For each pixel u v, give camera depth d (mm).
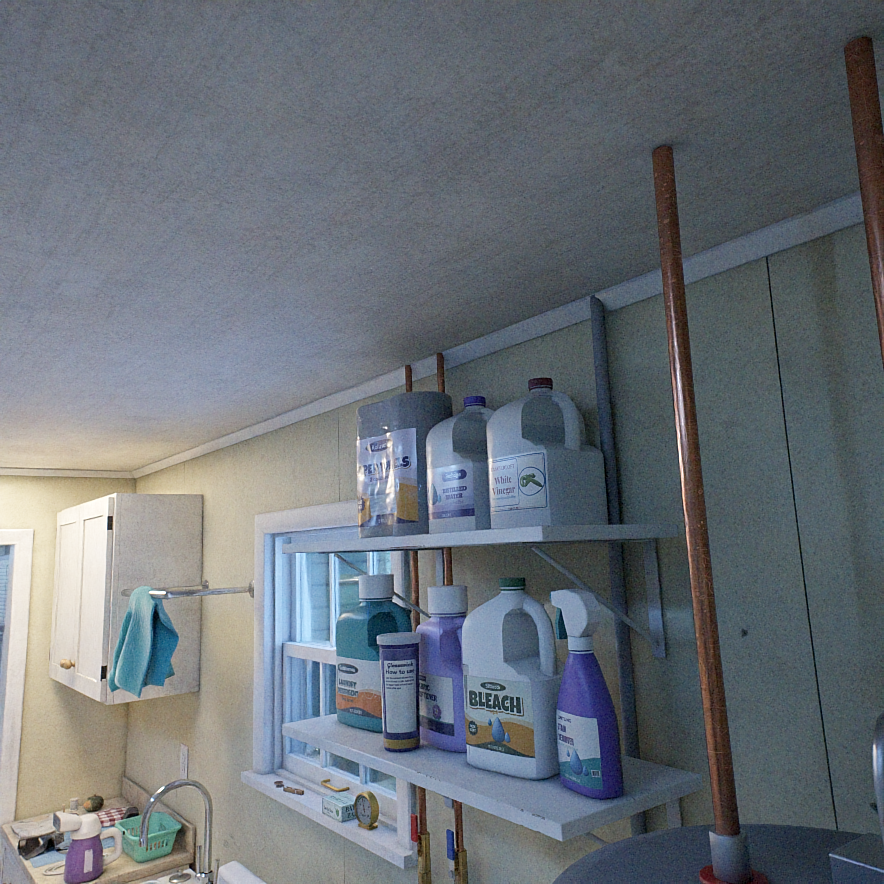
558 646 1324
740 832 706
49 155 790
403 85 691
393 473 1442
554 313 1347
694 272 1136
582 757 956
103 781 3225
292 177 848
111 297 1207
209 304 1255
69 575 3000
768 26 637
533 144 798
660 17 619
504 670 1065
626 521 1224
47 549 3223
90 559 2753
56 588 3137
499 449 1206
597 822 898
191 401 2007
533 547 1023
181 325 1361
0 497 3148
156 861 2518
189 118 731
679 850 779
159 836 2542
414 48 642
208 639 2637
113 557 2558
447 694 1194
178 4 585
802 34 649
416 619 1607
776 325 1043
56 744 3140
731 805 704
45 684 3147
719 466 1097
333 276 1149
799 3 612
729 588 1073
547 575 1357
